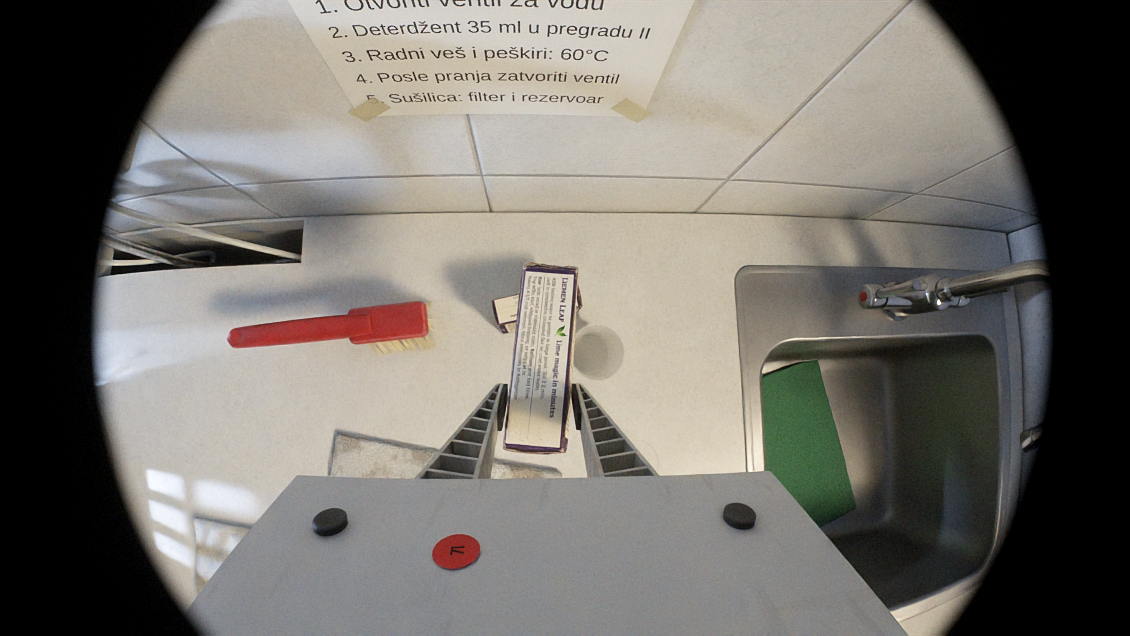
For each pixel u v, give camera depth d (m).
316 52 0.221
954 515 0.600
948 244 0.547
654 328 0.489
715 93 0.282
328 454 0.438
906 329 0.522
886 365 0.759
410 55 0.232
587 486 0.086
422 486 0.083
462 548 0.067
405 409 0.452
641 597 0.059
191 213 0.421
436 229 0.475
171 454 0.418
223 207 0.417
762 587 0.061
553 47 0.234
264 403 0.436
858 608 0.055
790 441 0.733
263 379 0.439
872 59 0.236
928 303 0.453
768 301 0.505
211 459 0.423
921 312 0.475
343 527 0.070
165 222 0.312
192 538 0.410
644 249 0.498
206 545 0.407
